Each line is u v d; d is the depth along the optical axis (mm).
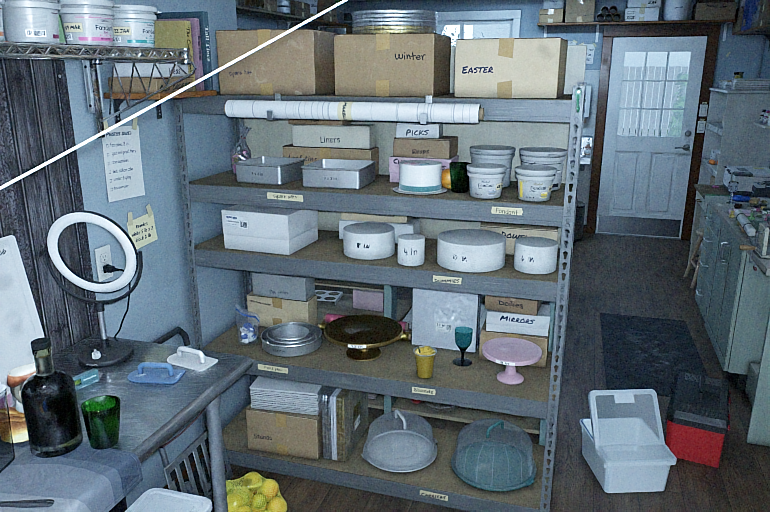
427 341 2806
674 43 6342
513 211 2196
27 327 1857
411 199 2292
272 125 2882
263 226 2543
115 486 1414
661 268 5832
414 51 2201
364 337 2621
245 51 2377
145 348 2040
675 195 6710
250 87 2410
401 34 2198
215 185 2522
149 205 2414
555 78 2083
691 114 6464
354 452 2840
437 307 2749
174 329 2610
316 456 2777
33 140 1884
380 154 2768
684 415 2941
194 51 2296
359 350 2722
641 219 6872
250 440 2848
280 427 2786
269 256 2531
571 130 2069
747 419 3332
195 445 2631
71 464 1443
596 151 6806
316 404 2738
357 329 2700
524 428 2951
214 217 2850
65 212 2024
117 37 1784
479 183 2246
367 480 2677
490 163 2330
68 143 2012
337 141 2678
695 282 5290
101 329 1951
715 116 6324
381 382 2532
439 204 2268
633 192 6836
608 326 4517
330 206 2395
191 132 2633
